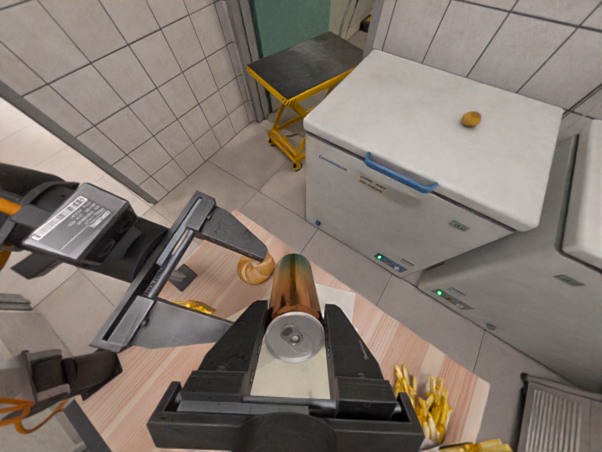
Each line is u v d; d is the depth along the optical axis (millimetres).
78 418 447
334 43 1316
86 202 110
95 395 462
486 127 672
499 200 550
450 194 590
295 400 119
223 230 201
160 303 164
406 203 726
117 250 147
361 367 135
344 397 112
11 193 141
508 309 864
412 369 479
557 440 812
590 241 498
